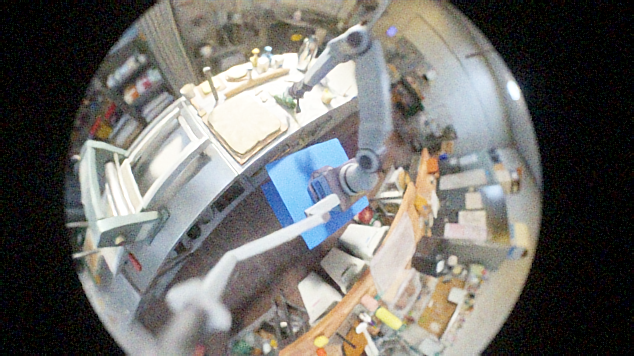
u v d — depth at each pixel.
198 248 1.020
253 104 0.469
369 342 0.335
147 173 0.302
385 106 0.182
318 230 0.605
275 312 0.917
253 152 0.473
